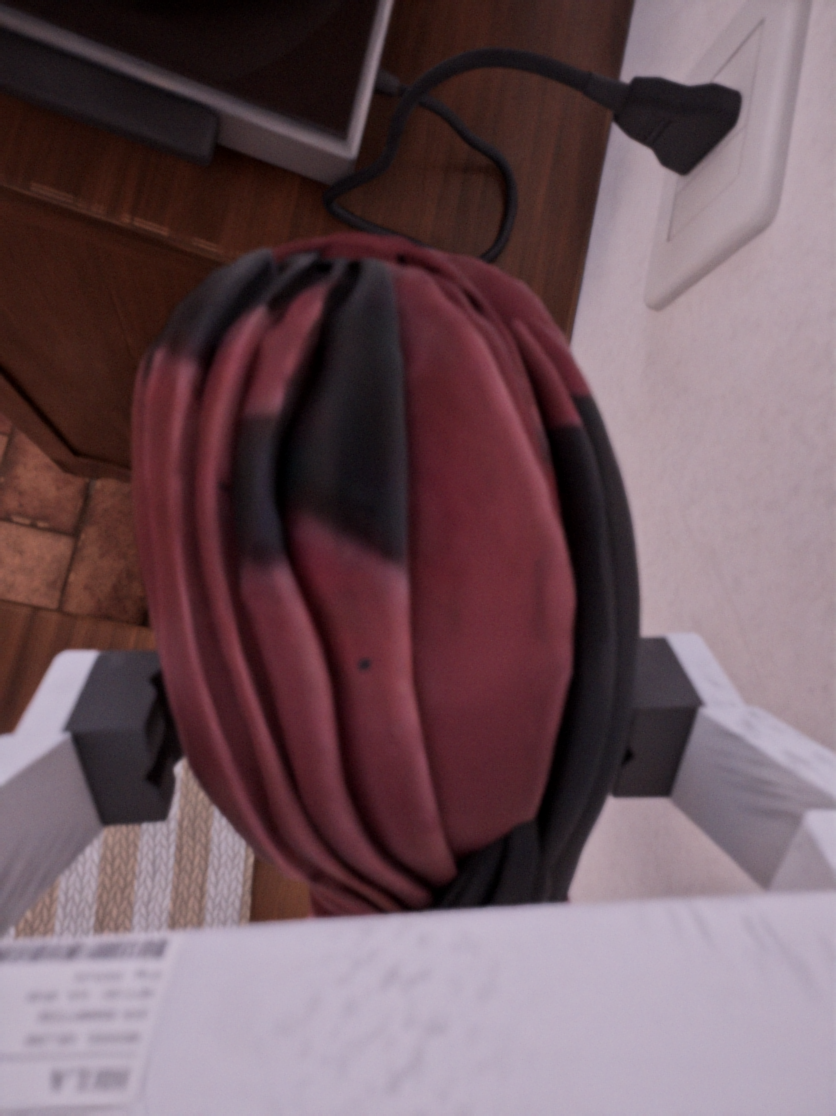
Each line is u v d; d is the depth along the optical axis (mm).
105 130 334
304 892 468
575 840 91
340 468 69
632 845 251
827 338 217
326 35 349
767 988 54
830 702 184
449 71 287
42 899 426
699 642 103
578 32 442
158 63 328
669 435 291
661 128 291
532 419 82
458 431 72
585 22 444
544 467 82
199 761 85
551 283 421
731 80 296
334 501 69
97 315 547
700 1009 53
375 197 398
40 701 89
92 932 431
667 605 264
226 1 338
